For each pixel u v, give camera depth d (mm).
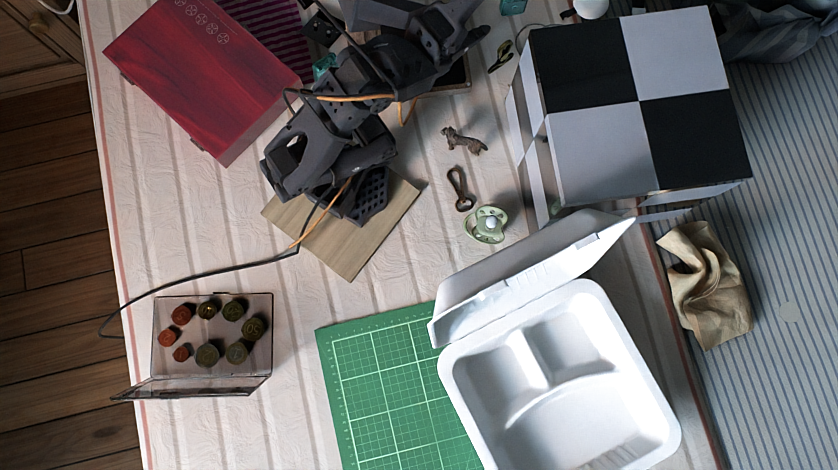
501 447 722
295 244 741
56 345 1311
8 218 1370
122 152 812
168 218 794
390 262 780
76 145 1403
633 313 762
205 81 783
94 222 1366
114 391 1290
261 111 774
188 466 731
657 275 772
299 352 758
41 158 1398
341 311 768
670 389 743
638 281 770
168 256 783
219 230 791
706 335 743
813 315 768
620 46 631
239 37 795
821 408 742
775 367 753
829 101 822
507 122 817
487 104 822
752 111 823
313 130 581
